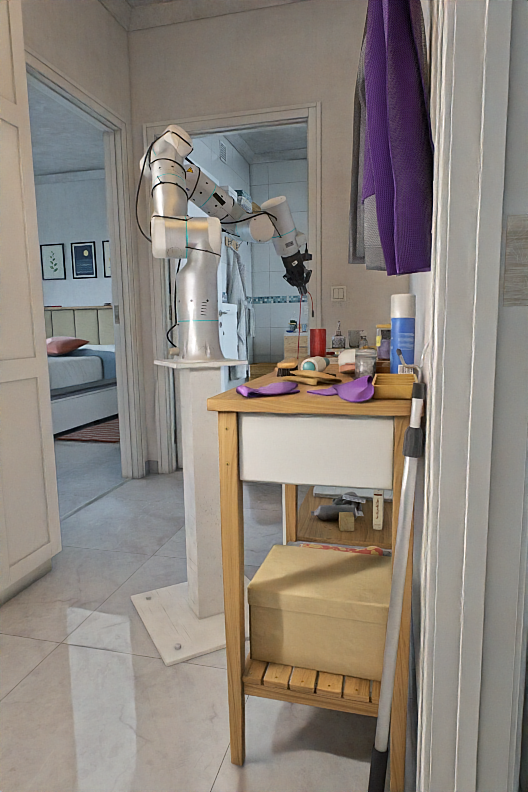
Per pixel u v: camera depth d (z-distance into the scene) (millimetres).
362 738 1177
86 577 1957
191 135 3010
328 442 962
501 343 656
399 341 1194
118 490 2990
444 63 635
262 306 5659
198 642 1524
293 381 1223
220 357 1556
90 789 1059
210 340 1536
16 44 1714
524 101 612
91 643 1548
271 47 2802
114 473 3338
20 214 1759
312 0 2718
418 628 1193
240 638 1059
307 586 1099
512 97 615
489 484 673
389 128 861
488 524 691
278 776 1082
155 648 1519
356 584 1104
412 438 866
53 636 1587
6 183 1693
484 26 612
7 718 1256
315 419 962
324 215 2855
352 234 1299
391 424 928
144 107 3024
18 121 1730
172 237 1471
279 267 5552
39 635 1593
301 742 1169
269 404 952
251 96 2864
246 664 1110
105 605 1758
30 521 1837
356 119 1246
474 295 654
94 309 6127
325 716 1245
